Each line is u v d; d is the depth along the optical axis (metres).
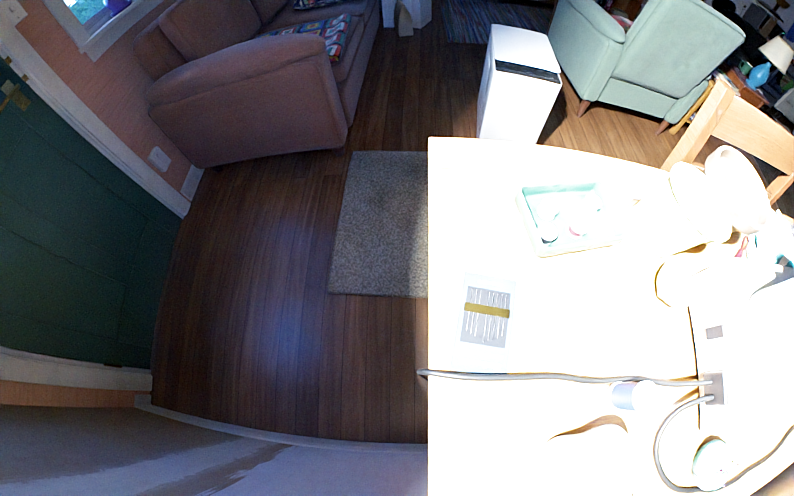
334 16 1.019
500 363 0.236
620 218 0.281
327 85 0.798
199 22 0.584
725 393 0.172
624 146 1.281
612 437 0.177
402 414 0.908
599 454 0.170
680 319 0.247
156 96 0.639
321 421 0.896
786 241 0.284
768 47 0.592
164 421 0.724
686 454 0.205
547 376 0.225
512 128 1.021
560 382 0.232
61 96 0.326
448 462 0.213
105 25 0.345
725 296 0.189
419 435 0.889
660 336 0.242
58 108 0.338
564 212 0.277
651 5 0.568
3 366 0.247
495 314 0.247
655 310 0.250
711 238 0.182
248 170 1.199
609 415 0.222
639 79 0.969
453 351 0.239
